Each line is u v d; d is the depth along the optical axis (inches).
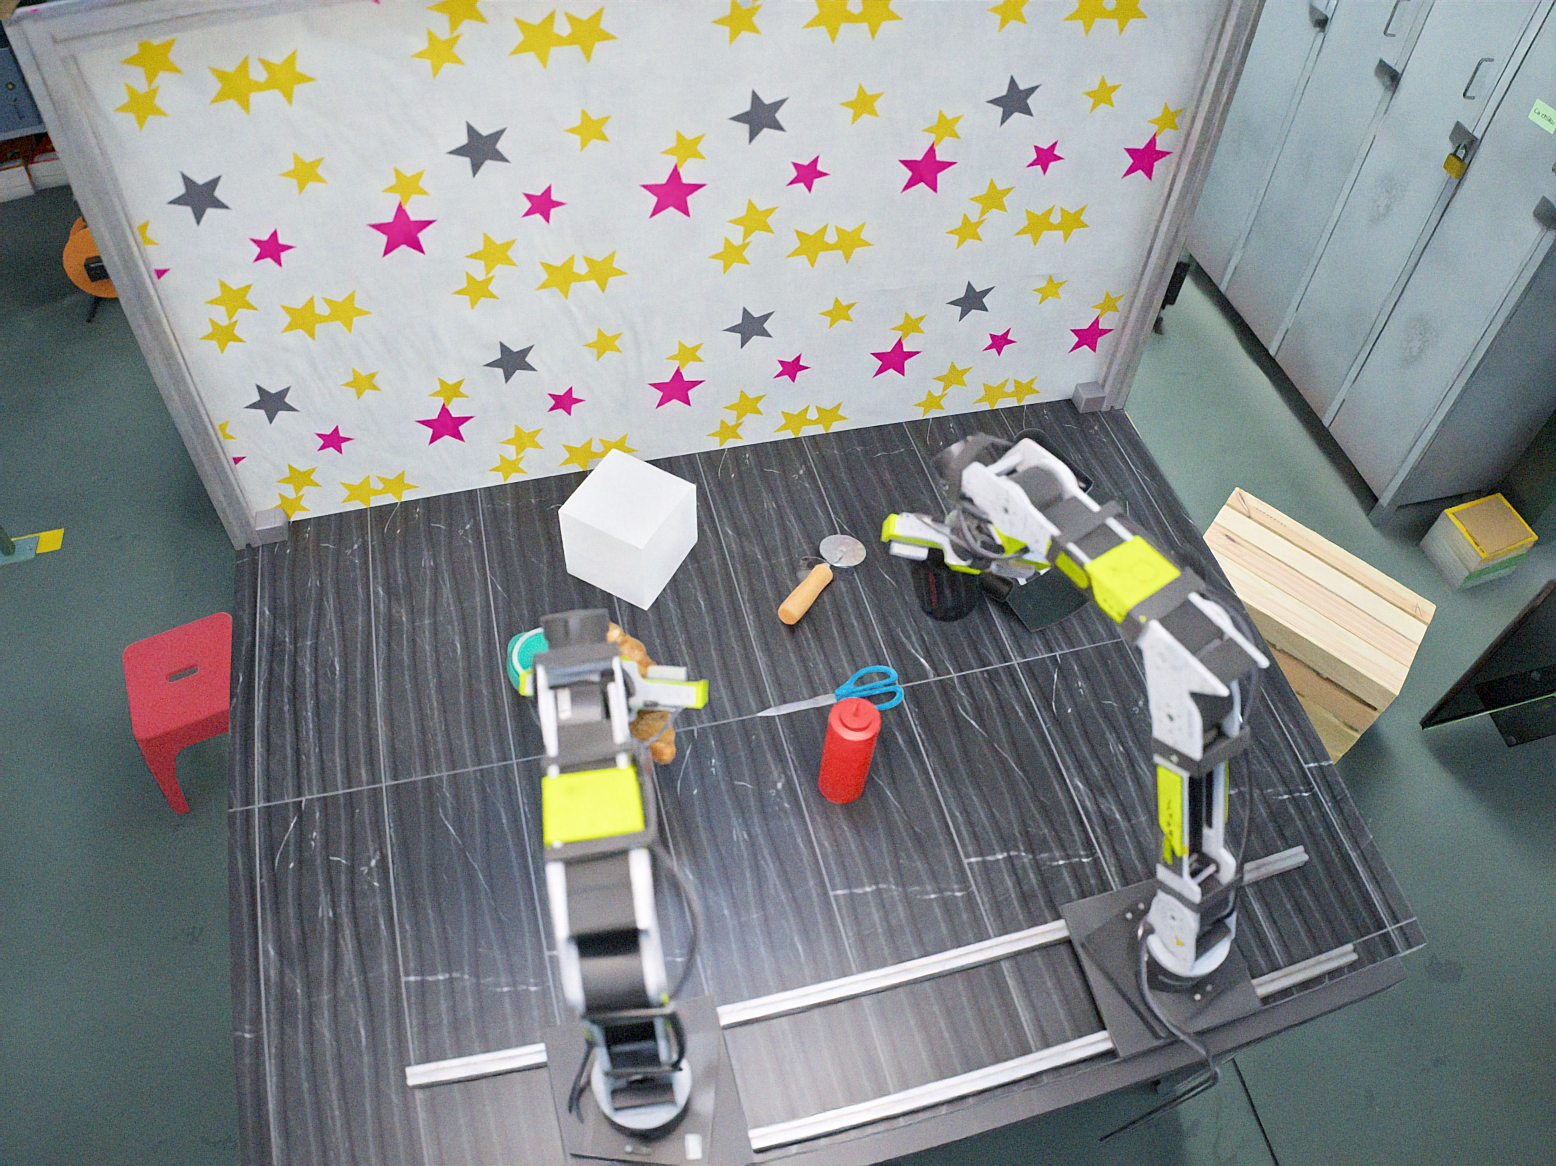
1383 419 103.85
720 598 58.66
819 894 48.74
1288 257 113.36
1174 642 35.56
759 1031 44.76
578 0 41.73
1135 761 53.53
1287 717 55.40
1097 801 52.09
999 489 40.41
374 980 45.04
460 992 45.03
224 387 52.08
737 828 50.58
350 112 42.83
